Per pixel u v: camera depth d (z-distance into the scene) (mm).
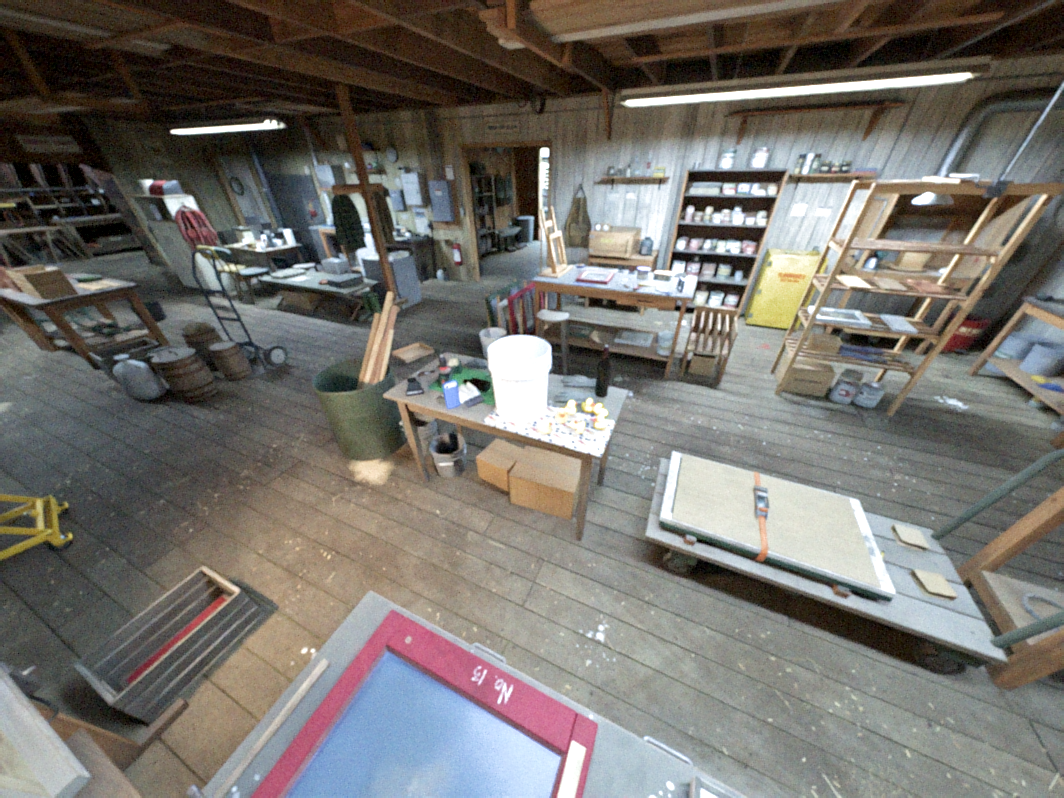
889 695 1451
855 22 1369
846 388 3143
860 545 1533
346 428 2442
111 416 3135
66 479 2498
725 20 1468
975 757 1300
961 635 1338
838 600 1445
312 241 7957
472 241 6365
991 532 2087
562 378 2126
